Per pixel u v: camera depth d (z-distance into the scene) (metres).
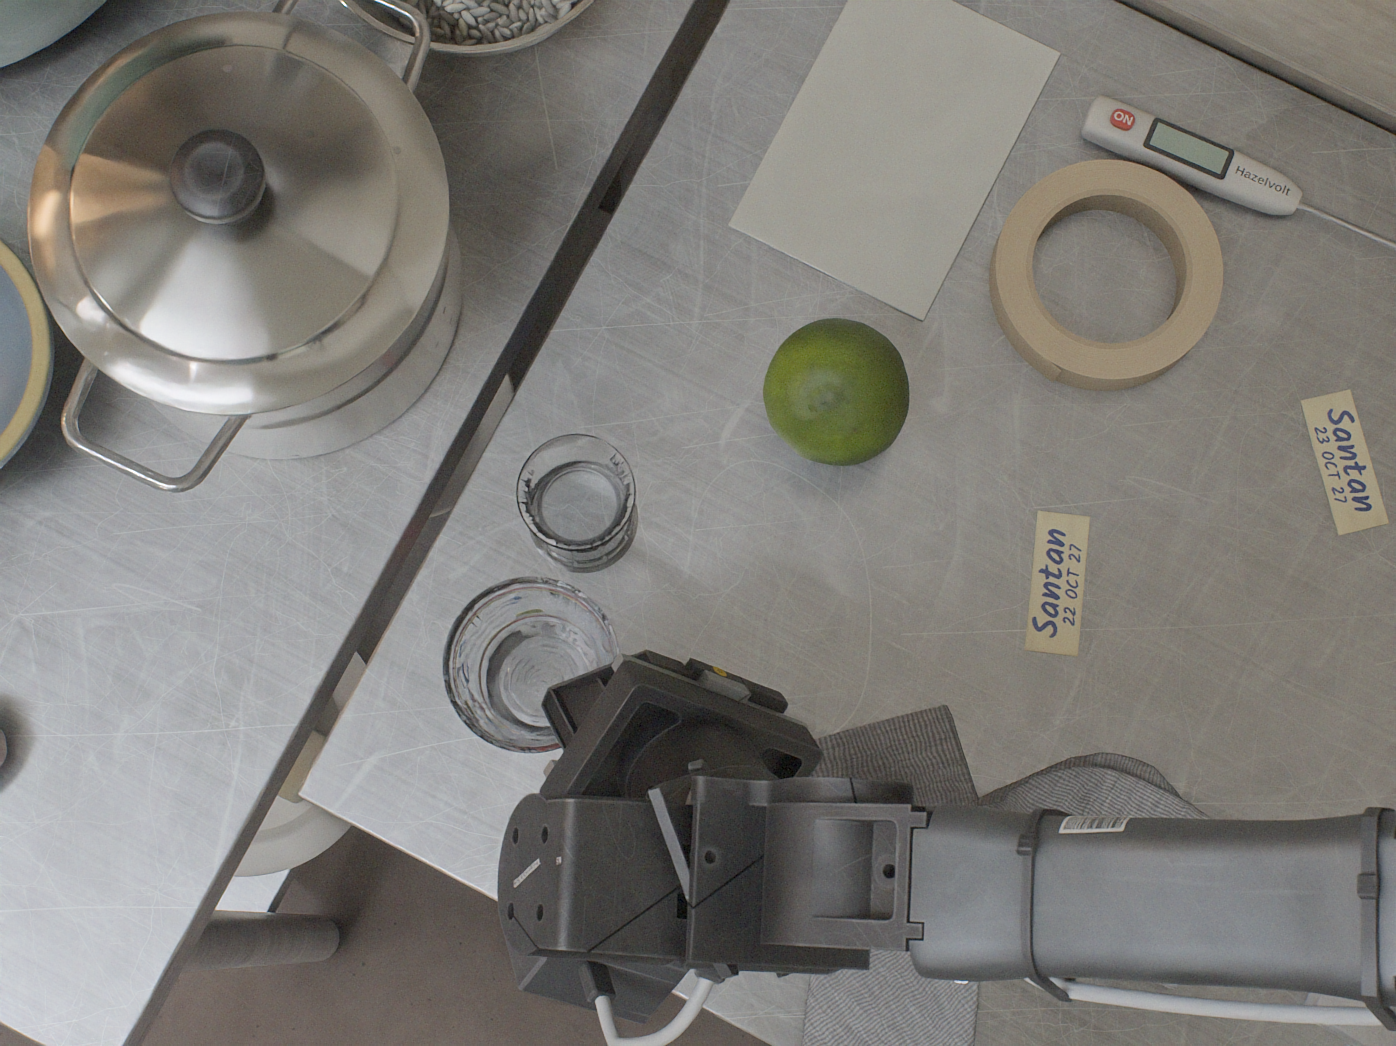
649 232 1.165
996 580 1.134
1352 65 1.141
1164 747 1.120
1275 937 0.715
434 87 1.210
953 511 1.140
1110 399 1.150
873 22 1.182
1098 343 1.129
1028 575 1.135
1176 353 1.129
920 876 0.781
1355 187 1.170
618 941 0.836
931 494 1.142
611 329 1.156
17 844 1.141
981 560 1.136
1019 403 1.150
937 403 1.150
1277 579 1.134
